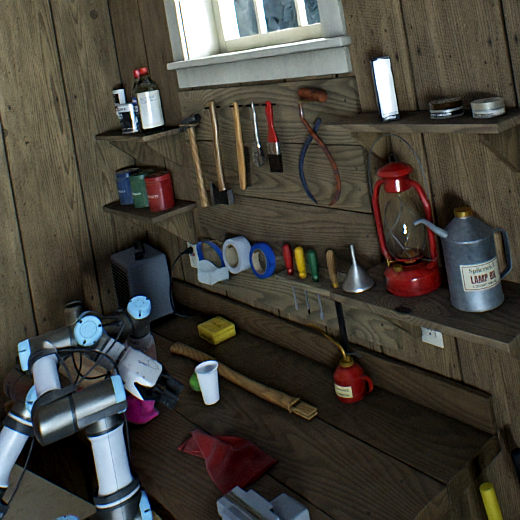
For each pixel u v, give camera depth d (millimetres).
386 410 1651
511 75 1366
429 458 1446
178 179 2531
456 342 1579
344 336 1807
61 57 2634
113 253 2697
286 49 1845
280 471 1487
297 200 1941
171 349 2161
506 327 1230
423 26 1521
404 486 1373
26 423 1473
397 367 1695
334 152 1787
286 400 1728
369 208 1711
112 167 2733
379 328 1744
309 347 1975
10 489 1694
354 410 1674
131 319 1691
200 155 2338
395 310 1381
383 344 1741
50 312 2502
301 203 1940
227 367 1960
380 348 1782
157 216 2320
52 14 2630
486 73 1408
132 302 1719
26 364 1412
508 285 1410
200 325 2258
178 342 2185
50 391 1308
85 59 2701
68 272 2564
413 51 1554
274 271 2033
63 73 2633
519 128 1367
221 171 2156
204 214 2373
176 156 2451
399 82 1600
